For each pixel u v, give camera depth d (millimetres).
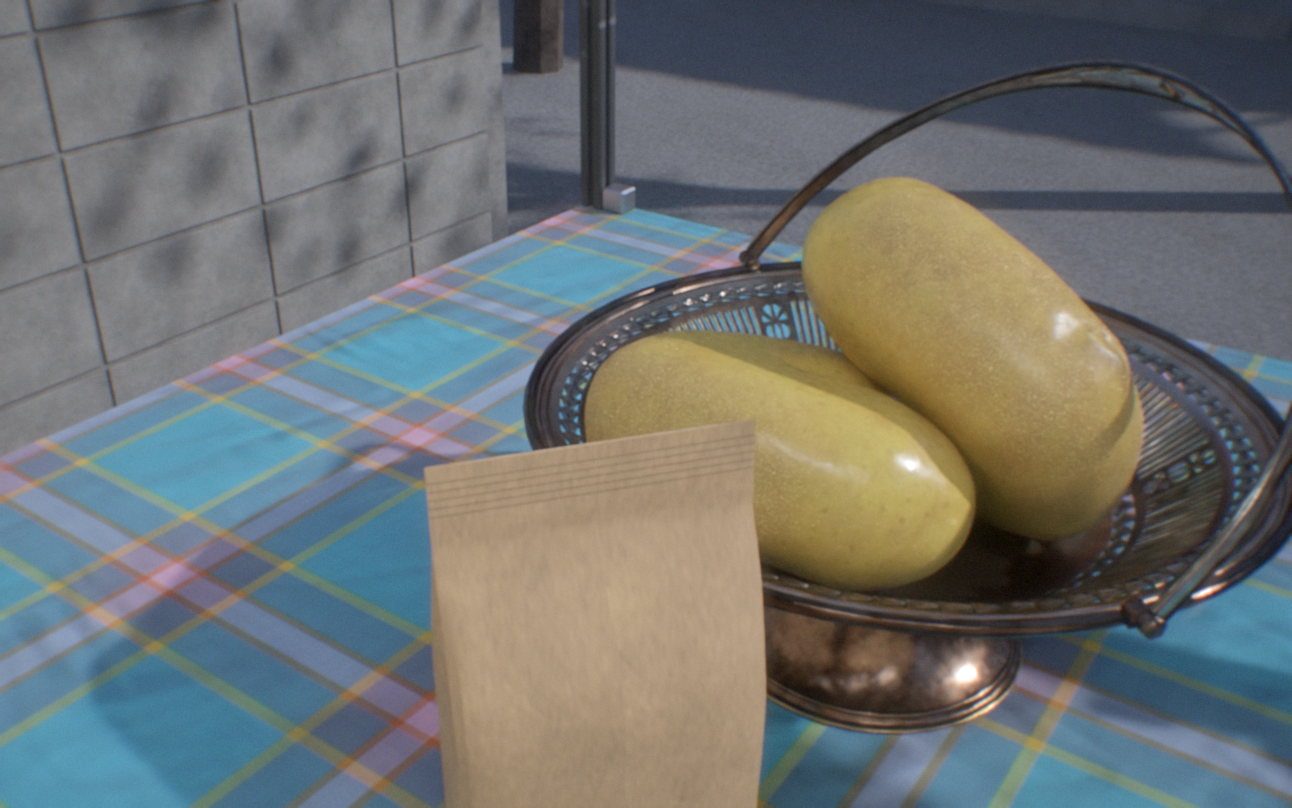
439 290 803
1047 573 414
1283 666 474
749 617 302
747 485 301
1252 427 431
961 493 357
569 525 291
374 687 461
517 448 621
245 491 583
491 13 2911
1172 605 324
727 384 368
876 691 446
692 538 300
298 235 2546
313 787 416
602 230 906
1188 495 417
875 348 382
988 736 440
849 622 330
